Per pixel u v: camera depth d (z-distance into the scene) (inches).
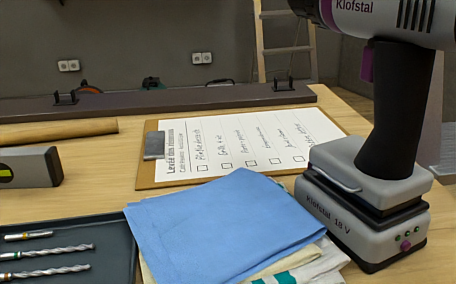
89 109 26.81
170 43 118.50
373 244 12.09
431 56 10.37
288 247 12.89
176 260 12.72
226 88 30.22
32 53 115.68
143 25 115.31
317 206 14.41
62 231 15.17
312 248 12.84
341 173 13.04
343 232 13.29
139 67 120.92
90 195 17.73
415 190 12.04
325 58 125.69
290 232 13.48
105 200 17.30
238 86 30.59
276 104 27.82
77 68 117.53
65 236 14.88
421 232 12.98
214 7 114.99
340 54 125.58
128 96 29.21
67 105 27.78
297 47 103.98
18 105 28.25
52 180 18.28
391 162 11.73
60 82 120.60
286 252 12.79
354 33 11.87
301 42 122.47
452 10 8.50
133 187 18.22
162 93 29.61
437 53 23.59
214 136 22.89
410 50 10.20
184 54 120.45
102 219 15.56
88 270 13.14
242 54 122.29
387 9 10.01
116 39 116.38
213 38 119.10
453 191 69.53
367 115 105.09
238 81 126.24
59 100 28.41
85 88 102.22
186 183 18.09
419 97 10.78
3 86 119.25
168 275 12.27
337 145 14.40
